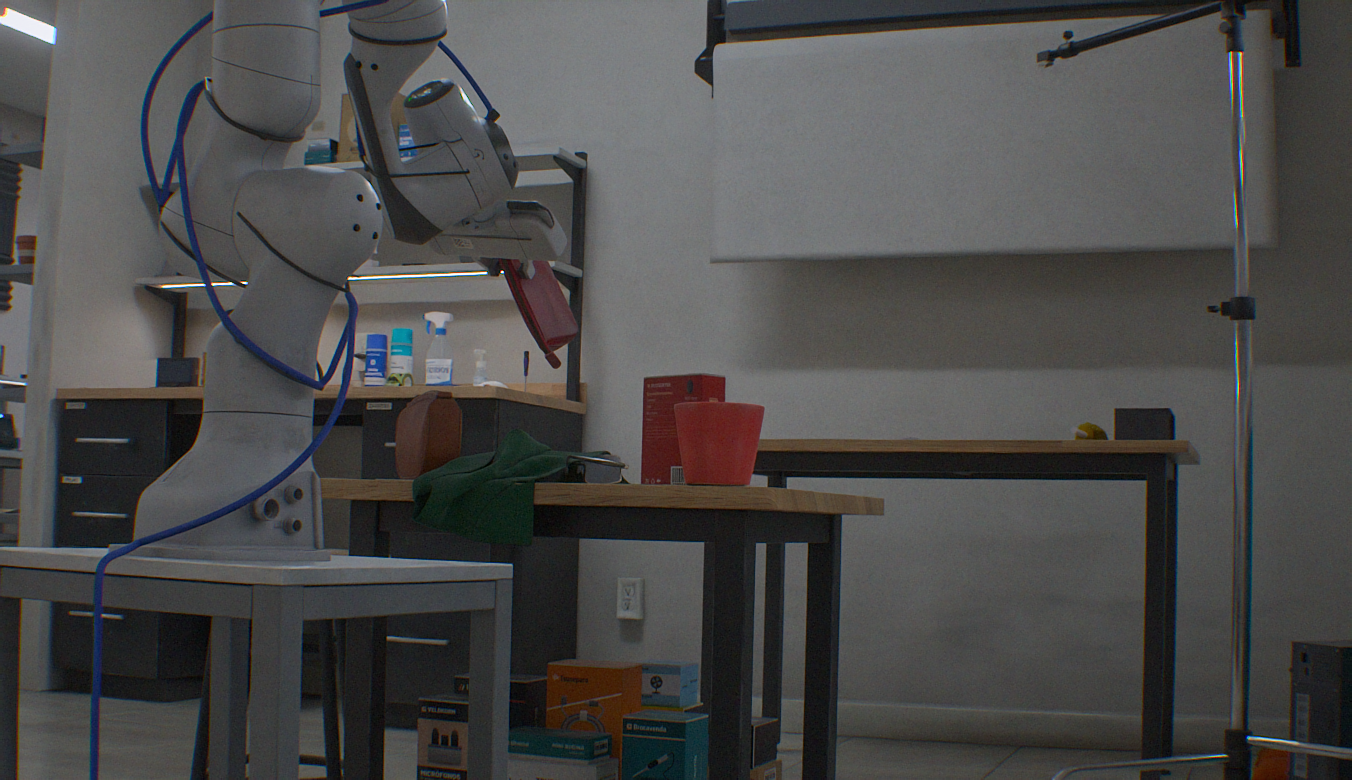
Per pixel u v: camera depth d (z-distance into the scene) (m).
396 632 4.135
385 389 4.182
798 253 4.243
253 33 1.535
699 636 4.448
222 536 1.447
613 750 2.141
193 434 4.577
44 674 4.538
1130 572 4.057
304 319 1.546
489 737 1.613
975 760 3.831
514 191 4.781
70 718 3.982
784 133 4.287
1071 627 4.096
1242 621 2.858
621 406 4.595
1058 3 4.133
